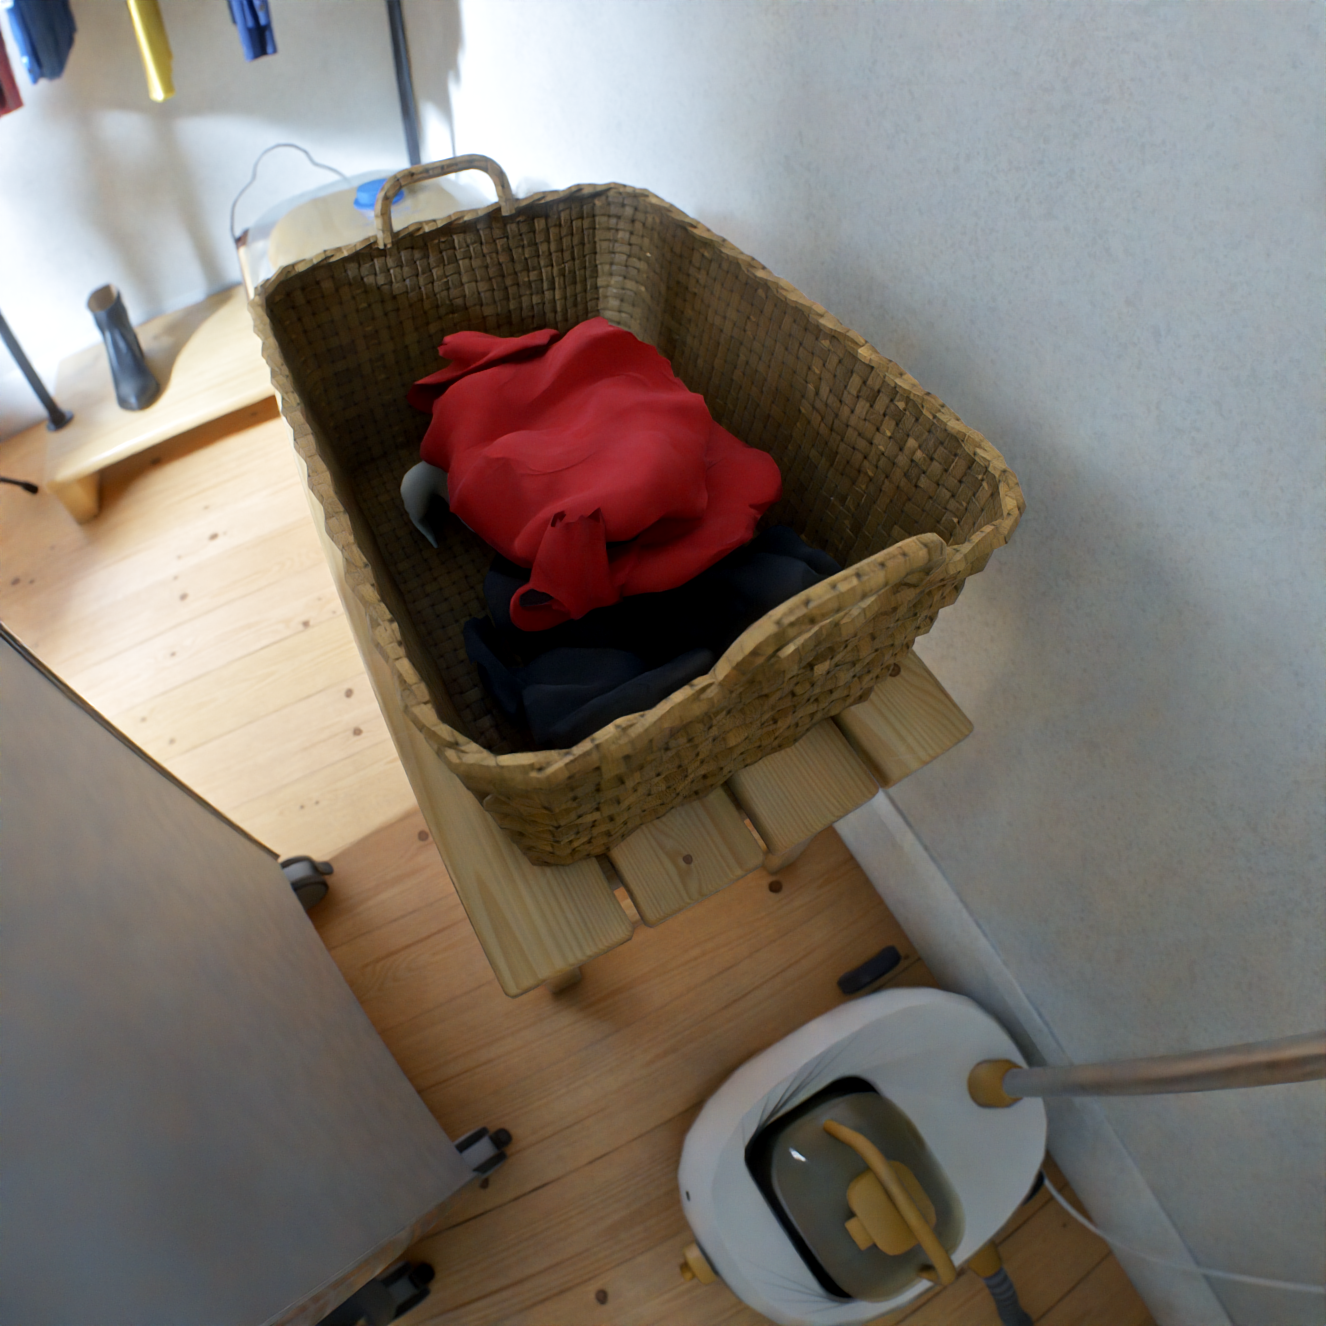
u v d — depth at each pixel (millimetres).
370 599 275
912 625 367
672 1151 678
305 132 1187
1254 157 216
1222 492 312
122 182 1054
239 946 463
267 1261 220
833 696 401
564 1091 710
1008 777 574
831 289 526
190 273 1289
